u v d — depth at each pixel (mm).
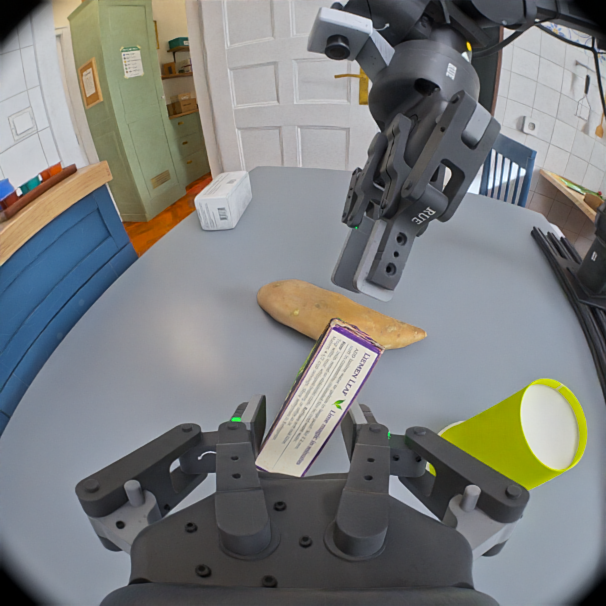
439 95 101
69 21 643
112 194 2014
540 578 81
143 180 1928
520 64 610
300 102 996
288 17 689
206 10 675
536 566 92
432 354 265
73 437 194
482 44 106
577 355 238
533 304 308
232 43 822
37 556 83
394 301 322
